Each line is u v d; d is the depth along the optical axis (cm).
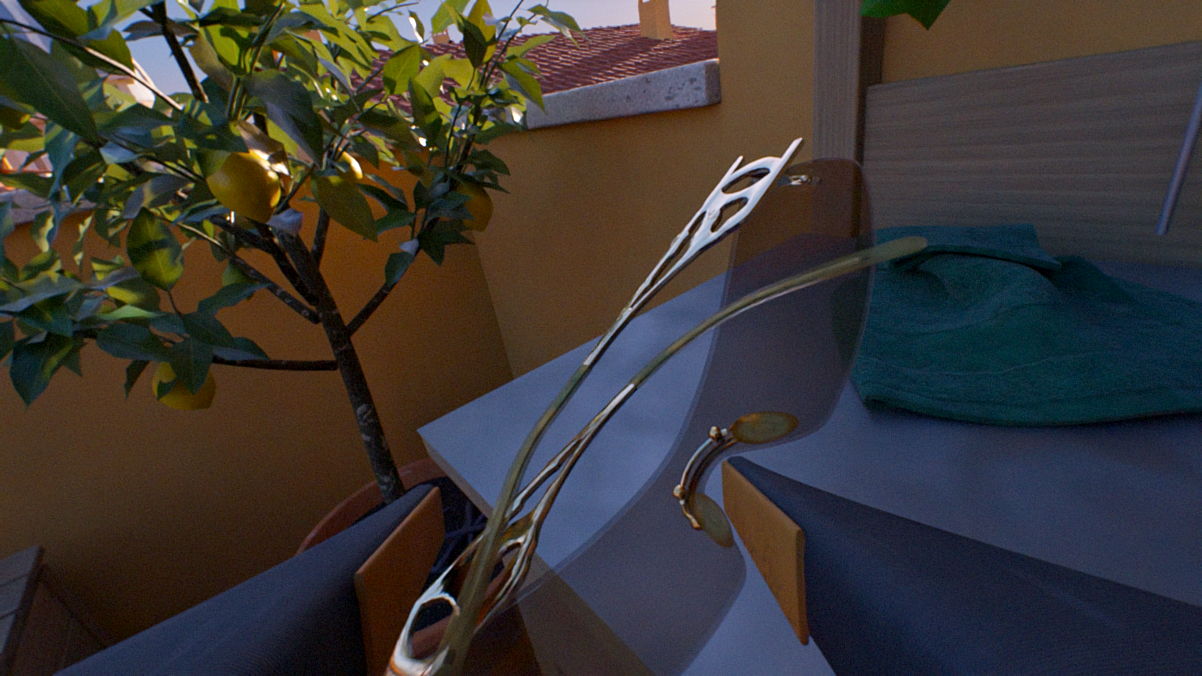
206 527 114.6
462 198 65.3
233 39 42.5
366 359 127.7
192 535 113.3
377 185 119.8
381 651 6.7
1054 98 38.7
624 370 36.1
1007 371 26.8
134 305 61.8
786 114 58.4
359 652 6.3
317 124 45.5
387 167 120.3
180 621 5.4
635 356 37.7
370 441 83.4
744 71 60.2
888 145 48.5
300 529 127.5
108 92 78.4
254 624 5.2
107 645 99.9
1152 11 35.8
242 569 121.4
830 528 6.4
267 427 117.4
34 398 45.9
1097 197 39.0
